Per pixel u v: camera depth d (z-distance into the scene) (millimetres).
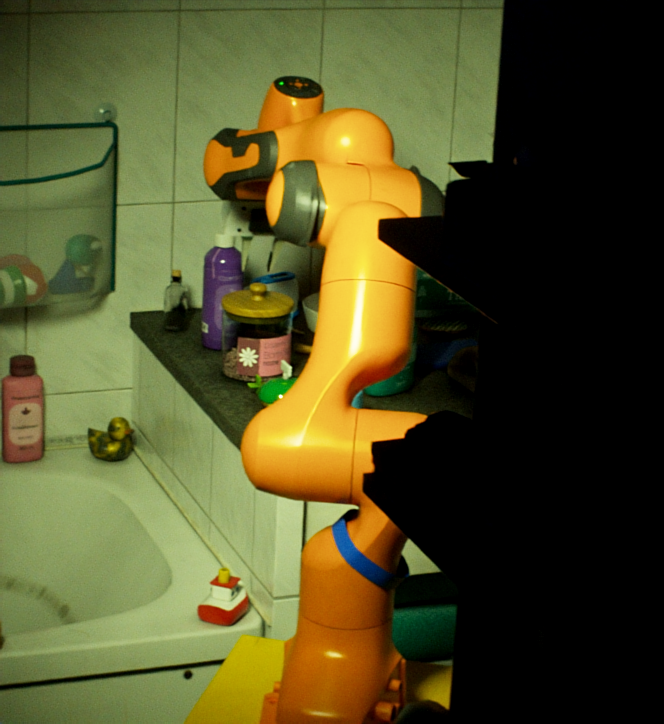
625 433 1510
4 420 3431
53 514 3417
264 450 2295
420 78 3553
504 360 1677
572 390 1563
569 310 1467
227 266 3274
